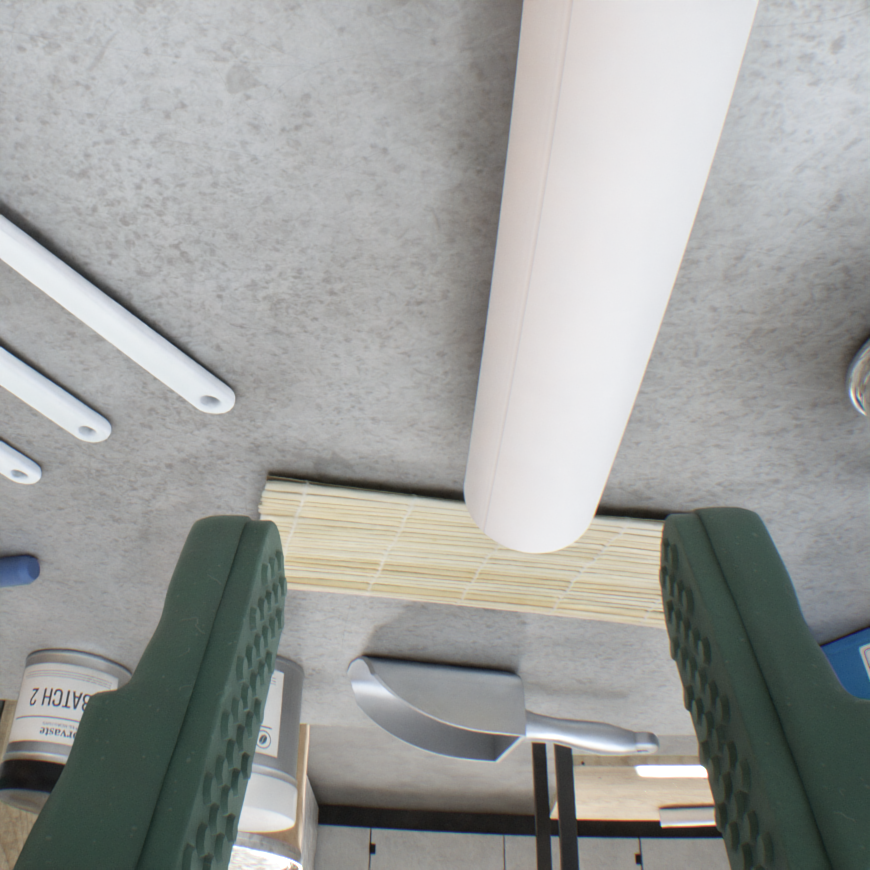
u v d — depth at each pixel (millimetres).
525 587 507
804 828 70
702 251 323
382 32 278
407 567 506
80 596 611
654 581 486
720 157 293
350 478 460
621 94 219
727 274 329
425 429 422
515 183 267
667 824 2822
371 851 4098
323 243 345
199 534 125
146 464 476
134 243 359
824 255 316
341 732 3476
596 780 2681
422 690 598
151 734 92
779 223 309
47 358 420
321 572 516
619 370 294
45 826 83
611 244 253
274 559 124
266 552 123
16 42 298
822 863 67
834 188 294
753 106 277
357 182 322
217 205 339
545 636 570
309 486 456
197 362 408
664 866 3800
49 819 84
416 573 509
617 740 597
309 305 371
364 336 381
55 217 354
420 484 457
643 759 2556
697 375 371
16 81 310
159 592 589
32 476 485
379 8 273
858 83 265
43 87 310
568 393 303
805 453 401
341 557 505
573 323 279
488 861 3976
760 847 73
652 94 217
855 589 488
